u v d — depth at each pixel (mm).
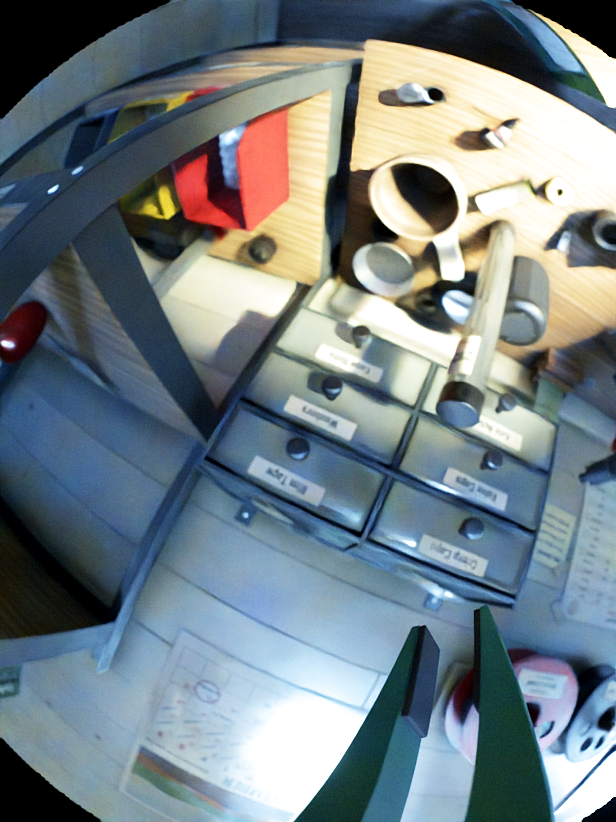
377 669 412
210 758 324
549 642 432
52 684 320
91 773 241
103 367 373
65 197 114
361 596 453
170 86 284
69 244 139
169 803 256
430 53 206
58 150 394
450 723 348
